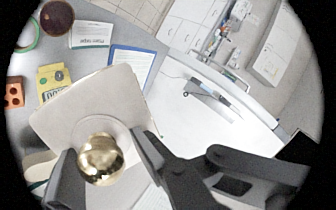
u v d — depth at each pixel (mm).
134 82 57
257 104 361
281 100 1043
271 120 331
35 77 92
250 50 1167
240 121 419
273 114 1164
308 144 362
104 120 51
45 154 127
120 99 55
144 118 68
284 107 1016
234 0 684
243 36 1154
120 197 337
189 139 580
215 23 892
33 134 116
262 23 890
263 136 363
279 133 310
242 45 1212
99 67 226
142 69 390
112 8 638
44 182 122
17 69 52
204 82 469
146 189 434
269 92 1151
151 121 72
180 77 484
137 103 62
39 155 110
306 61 586
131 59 305
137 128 60
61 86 124
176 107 574
